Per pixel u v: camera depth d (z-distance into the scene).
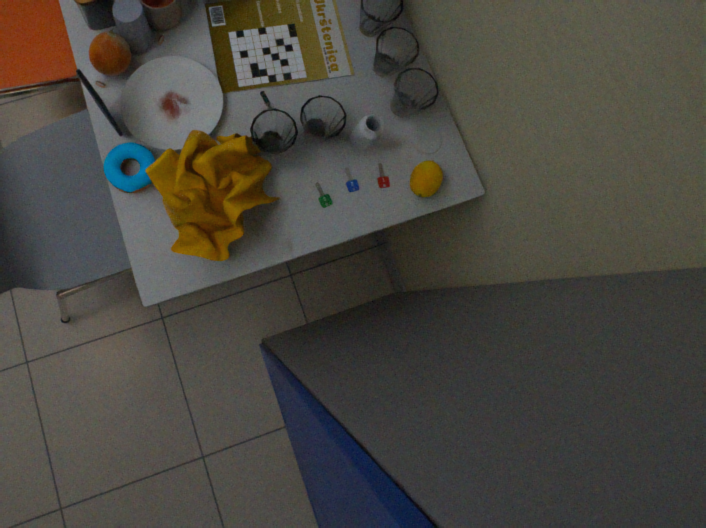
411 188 0.892
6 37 1.252
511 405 0.351
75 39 0.956
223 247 0.847
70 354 1.505
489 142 0.891
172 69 0.941
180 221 0.823
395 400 0.456
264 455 1.468
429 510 0.252
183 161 0.835
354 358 0.727
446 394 0.424
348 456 0.367
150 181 0.872
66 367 1.496
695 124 0.526
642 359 0.352
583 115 0.667
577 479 0.235
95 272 1.122
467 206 1.032
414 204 0.916
